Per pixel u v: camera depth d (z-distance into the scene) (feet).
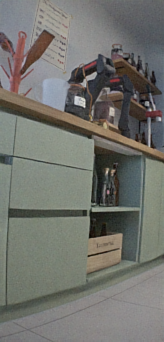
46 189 3.798
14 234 3.331
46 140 3.820
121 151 5.957
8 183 3.294
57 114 3.906
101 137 4.976
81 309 4.162
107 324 3.592
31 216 3.771
